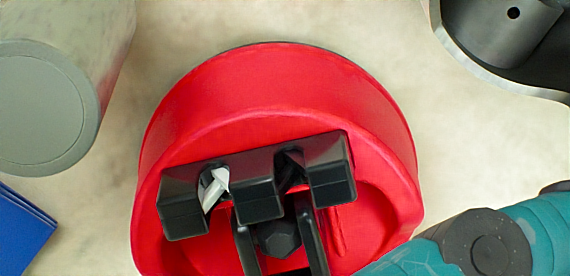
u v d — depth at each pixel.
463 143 0.311
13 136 0.220
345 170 0.245
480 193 0.318
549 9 0.253
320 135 0.259
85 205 0.317
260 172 0.249
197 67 0.293
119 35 0.248
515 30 0.254
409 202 0.268
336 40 0.298
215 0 0.293
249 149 0.261
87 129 0.220
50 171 0.223
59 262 0.325
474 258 0.179
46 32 0.218
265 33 0.297
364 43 0.298
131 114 0.306
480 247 0.180
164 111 0.289
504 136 0.310
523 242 0.183
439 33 0.246
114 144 0.309
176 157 0.261
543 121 0.309
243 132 0.259
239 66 0.282
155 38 0.297
